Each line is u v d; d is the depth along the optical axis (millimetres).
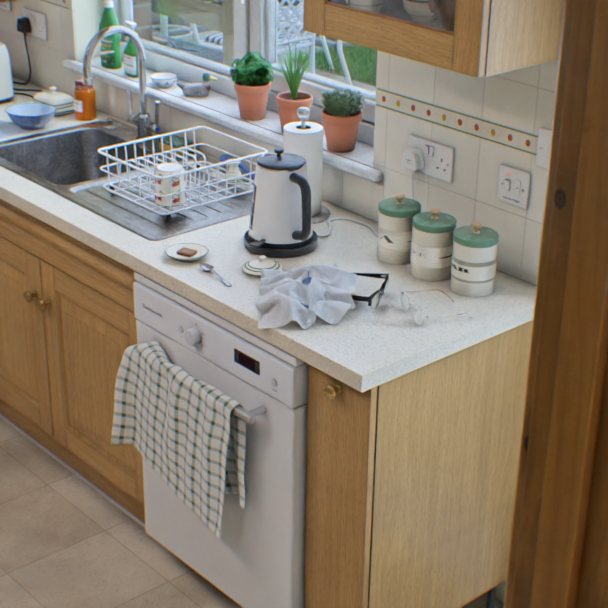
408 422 2669
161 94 3820
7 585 3335
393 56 3067
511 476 3013
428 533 2856
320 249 3098
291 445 2760
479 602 3308
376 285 2908
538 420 909
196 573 3397
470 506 2936
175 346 3011
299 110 3186
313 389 2699
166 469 3070
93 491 3746
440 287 2904
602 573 902
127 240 3128
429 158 3055
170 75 3931
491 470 2946
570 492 888
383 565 2779
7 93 4195
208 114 3653
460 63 2488
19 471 3837
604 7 759
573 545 900
